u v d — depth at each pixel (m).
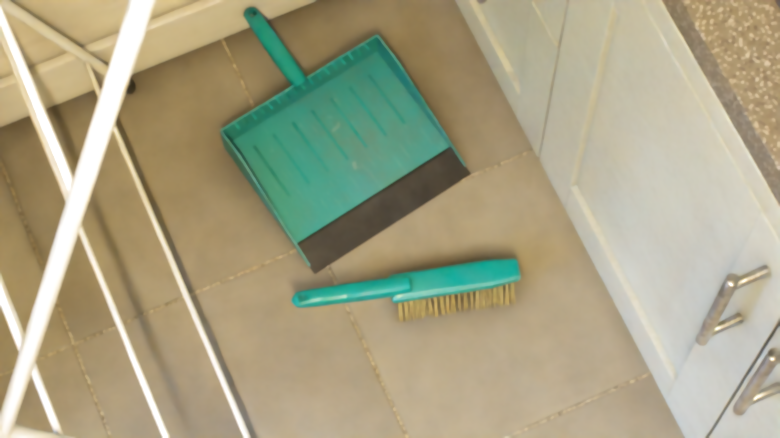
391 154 2.298
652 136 1.711
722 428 1.848
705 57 1.355
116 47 0.995
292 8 2.376
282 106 2.316
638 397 2.178
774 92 1.326
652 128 1.702
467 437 2.160
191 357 2.200
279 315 2.220
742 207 1.529
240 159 2.249
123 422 2.169
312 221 2.263
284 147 2.302
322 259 2.246
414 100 2.328
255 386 2.186
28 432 1.488
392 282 2.163
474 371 2.192
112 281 2.238
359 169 2.290
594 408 2.173
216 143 2.310
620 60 1.712
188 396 2.181
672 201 1.732
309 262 2.243
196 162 2.300
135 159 2.302
